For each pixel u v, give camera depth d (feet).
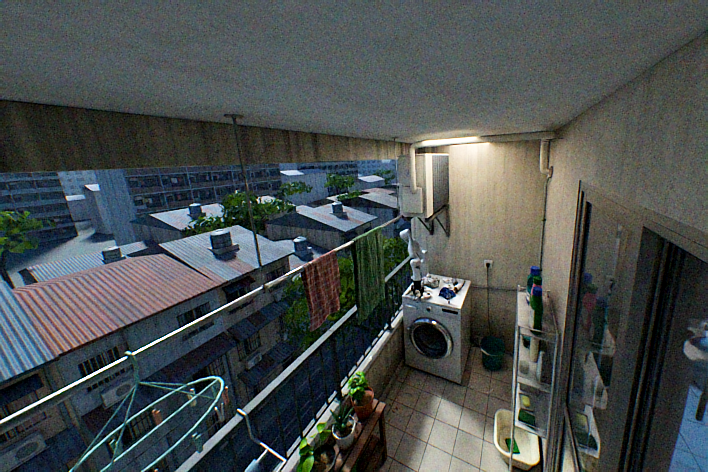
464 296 7.812
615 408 2.167
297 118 2.981
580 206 3.541
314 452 4.499
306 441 4.325
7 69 1.274
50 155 1.937
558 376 4.381
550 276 5.882
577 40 1.254
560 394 4.221
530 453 5.896
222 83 1.636
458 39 1.183
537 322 4.493
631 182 1.945
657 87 1.638
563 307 4.247
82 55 1.164
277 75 1.539
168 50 1.155
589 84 2.089
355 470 5.070
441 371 7.976
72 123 2.026
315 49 1.216
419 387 7.756
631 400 2.160
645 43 1.328
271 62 1.343
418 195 6.406
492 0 0.899
